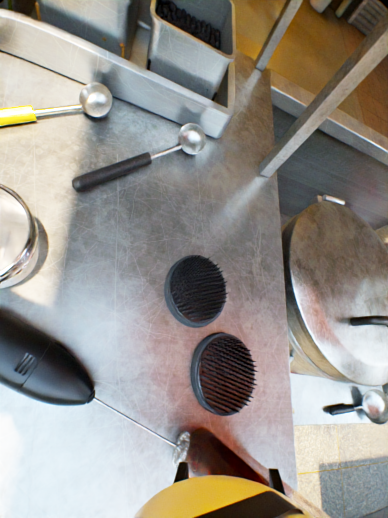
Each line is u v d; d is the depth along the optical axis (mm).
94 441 196
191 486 68
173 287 247
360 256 441
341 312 381
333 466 1206
